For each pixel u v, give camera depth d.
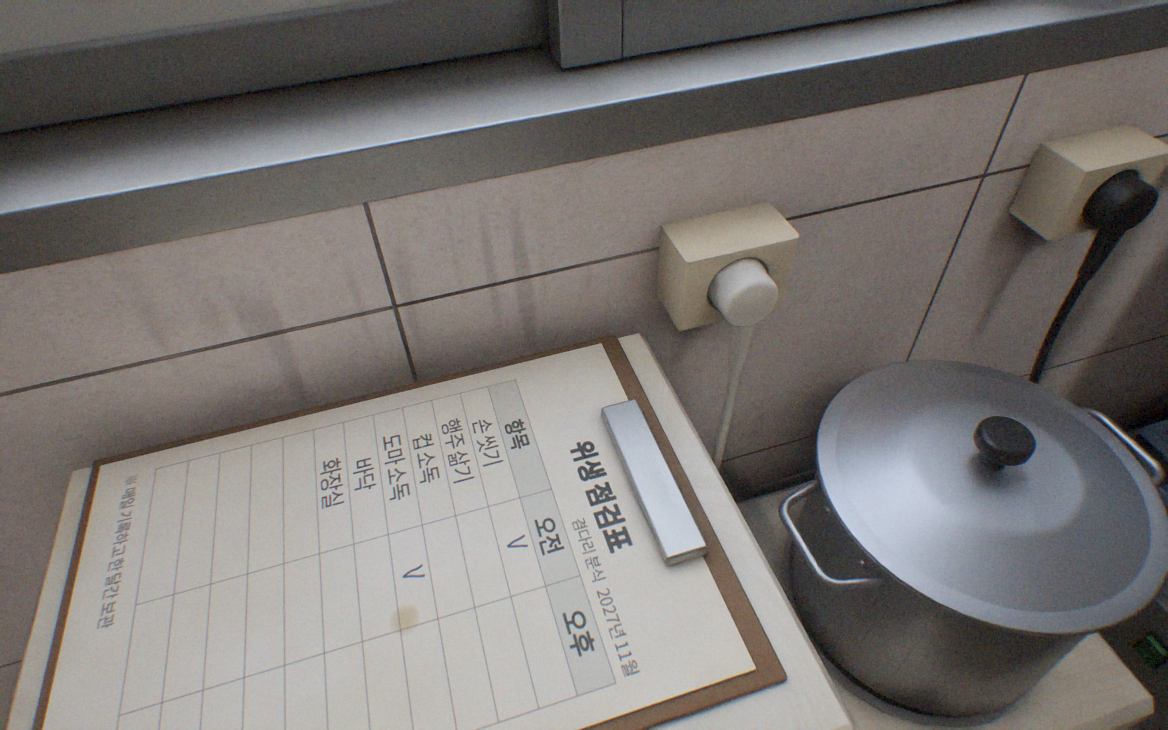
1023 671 0.435
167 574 0.346
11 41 0.340
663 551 0.337
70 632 0.327
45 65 0.344
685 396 0.546
